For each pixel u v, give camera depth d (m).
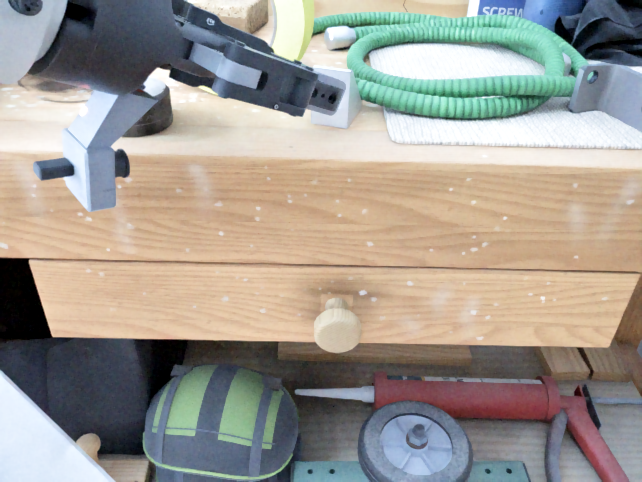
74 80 0.276
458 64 0.524
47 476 0.190
